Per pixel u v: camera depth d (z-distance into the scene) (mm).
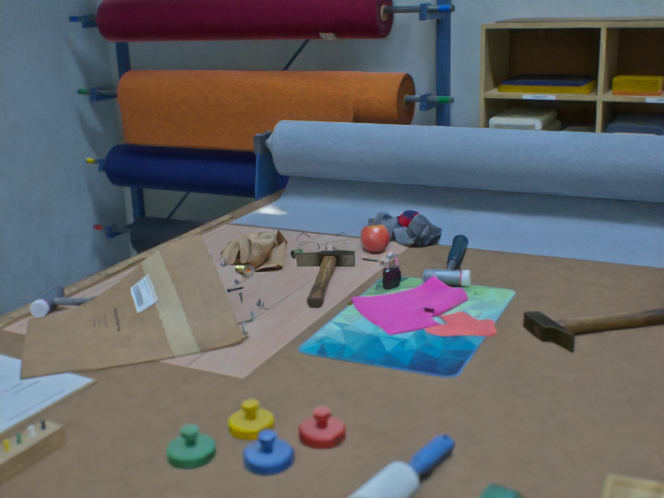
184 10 3510
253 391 1344
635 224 2176
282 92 3390
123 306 1641
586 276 1828
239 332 1545
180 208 4387
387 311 1652
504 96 3057
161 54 4163
